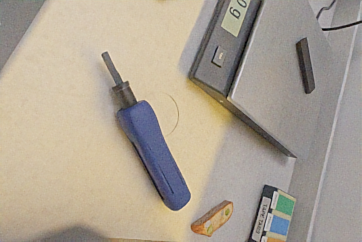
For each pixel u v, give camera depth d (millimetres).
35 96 179
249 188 378
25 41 174
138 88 236
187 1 271
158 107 253
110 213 225
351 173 416
